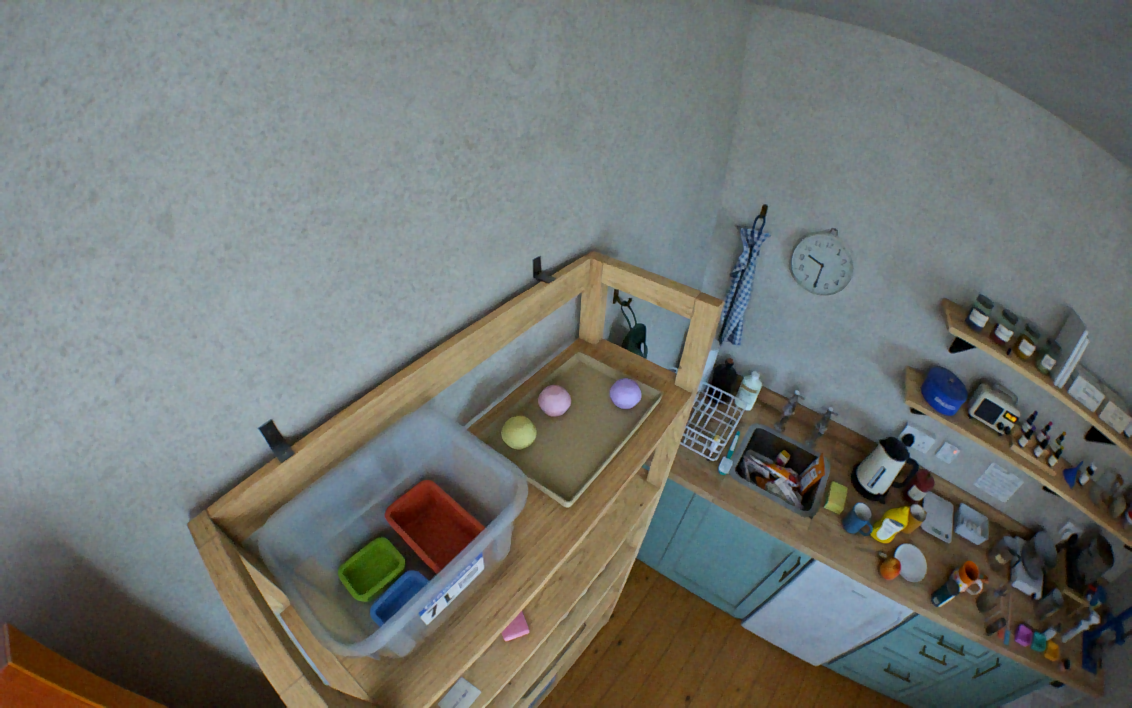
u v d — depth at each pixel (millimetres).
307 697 260
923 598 1028
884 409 1408
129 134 211
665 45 753
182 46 209
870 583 1121
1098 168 452
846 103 999
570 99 620
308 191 377
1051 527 947
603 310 892
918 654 1109
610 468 690
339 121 367
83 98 159
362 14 321
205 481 395
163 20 181
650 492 1038
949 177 888
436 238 544
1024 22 204
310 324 446
